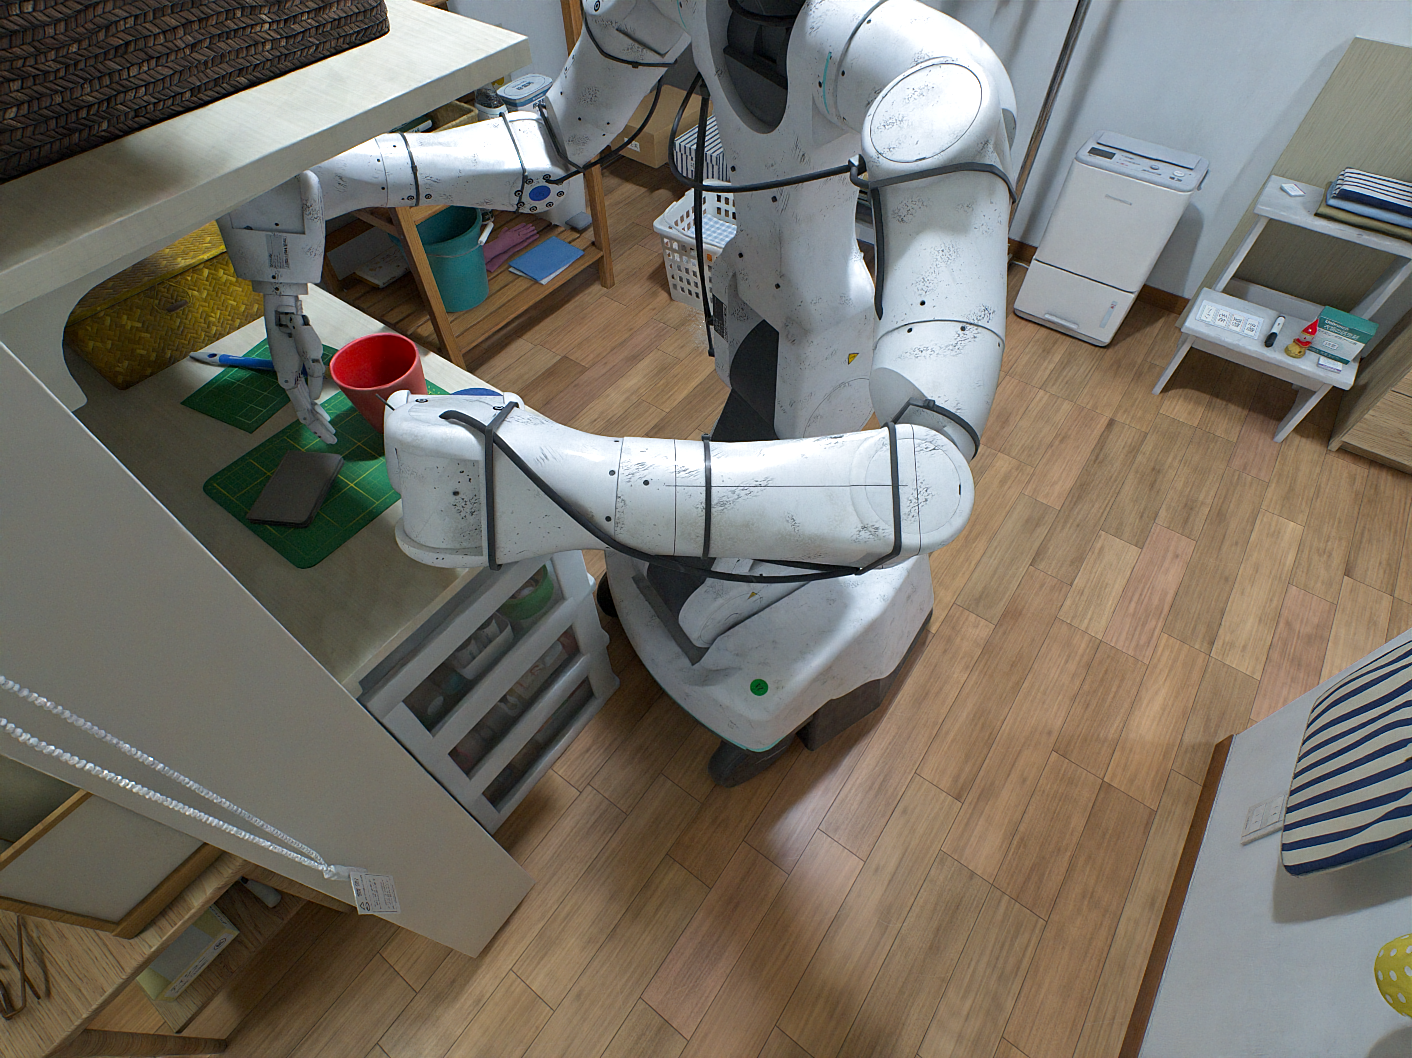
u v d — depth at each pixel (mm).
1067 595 1704
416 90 503
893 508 458
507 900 1253
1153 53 1948
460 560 465
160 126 467
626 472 455
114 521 409
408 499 460
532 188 931
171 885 908
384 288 2201
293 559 823
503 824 1397
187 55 462
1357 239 1735
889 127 504
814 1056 1178
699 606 1170
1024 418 2058
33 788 837
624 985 1238
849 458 466
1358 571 1741
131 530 420
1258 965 981
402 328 2084
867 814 1406
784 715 1186
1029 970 1249
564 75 851
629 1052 1182
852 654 1257
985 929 1287
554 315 2351
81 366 1029
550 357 2225
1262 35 1799
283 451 924
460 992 1233
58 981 875
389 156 835
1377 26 1674
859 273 820
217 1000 1227
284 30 499
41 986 872
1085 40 2017
